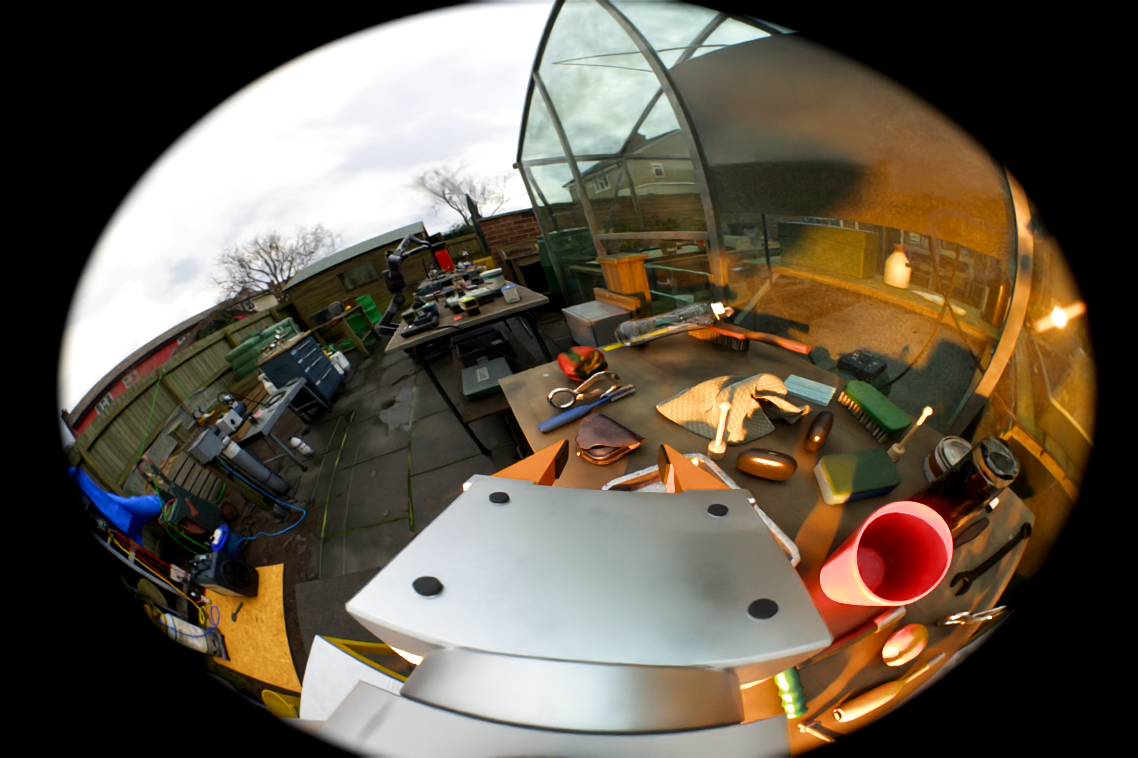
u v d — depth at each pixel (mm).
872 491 216
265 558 896
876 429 289
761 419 369
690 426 401
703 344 597
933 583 67
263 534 1070
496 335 1858
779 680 83
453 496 1249
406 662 497
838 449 300
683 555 60
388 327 2460
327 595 745
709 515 78
